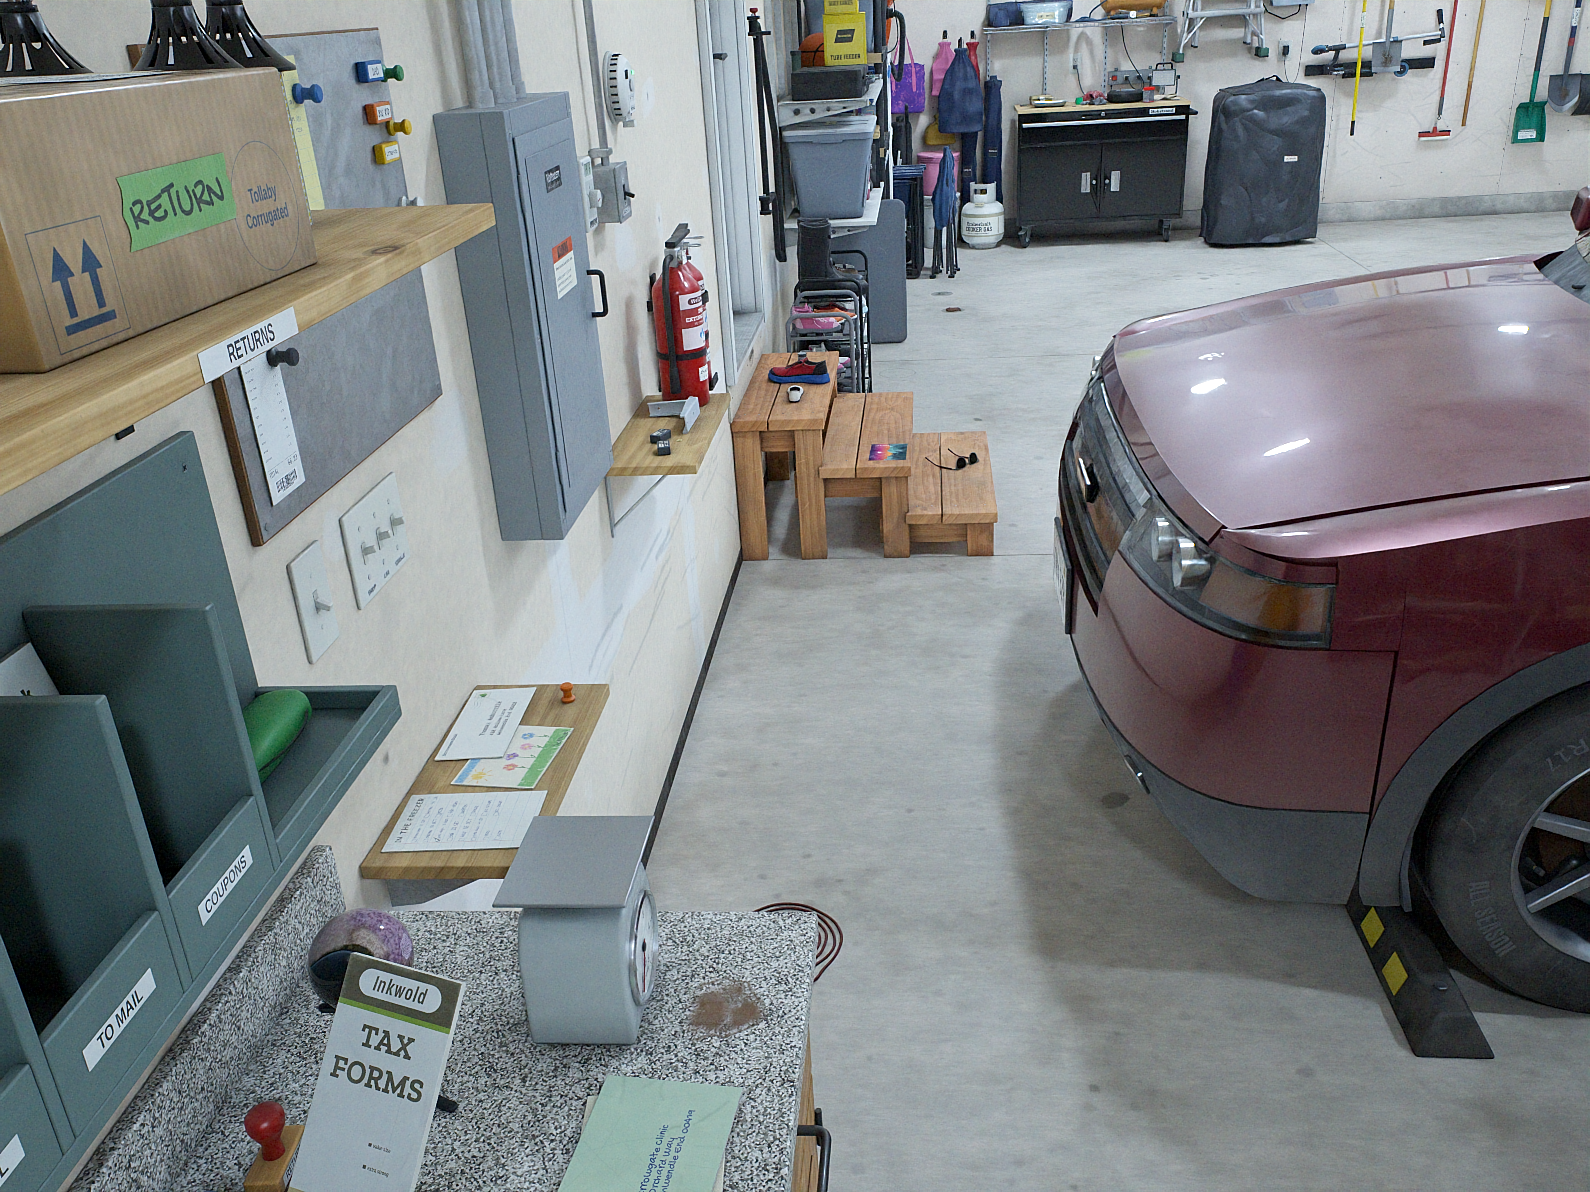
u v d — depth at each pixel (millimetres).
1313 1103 2312
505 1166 1130
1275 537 2234
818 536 4596
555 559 2360
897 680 3791
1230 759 2351
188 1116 1157
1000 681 3753
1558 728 2226
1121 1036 2477
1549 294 3065
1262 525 2313
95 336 671
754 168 4937
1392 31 9473
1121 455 2854
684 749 3505
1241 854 2438
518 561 2149
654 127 3289
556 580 2364
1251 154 9027
